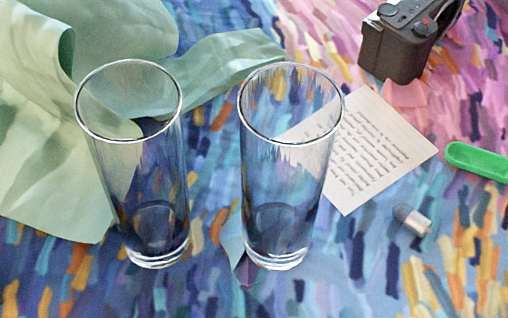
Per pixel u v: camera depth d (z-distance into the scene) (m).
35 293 0.459
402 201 0.507
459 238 0.489
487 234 0.491
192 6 0.629
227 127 0.546
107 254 0.477
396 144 0.537
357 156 0.530
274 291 0.462
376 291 0.462
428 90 0.565
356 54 0.596
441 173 0.522
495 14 0.628
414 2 0.540
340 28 0.615
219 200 0.505
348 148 0.534
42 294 0.458
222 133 0.542
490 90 0.573
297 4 0.633
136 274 0.469
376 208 0.503
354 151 0.533
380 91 0.567
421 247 0.484
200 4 0.631
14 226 0.490
